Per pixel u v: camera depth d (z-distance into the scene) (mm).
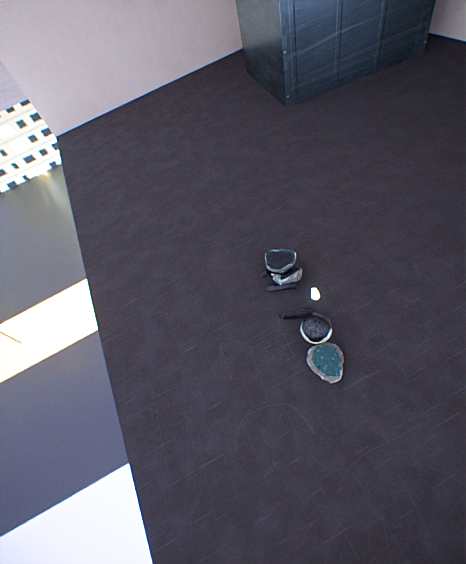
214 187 1220
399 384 666
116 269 1083
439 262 808
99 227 1250
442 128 1107
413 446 598
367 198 997
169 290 971
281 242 975
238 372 767
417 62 1407
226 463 657
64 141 1834
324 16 1206
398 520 542
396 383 668
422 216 905
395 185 1001
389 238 888
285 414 686
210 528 599
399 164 1052
